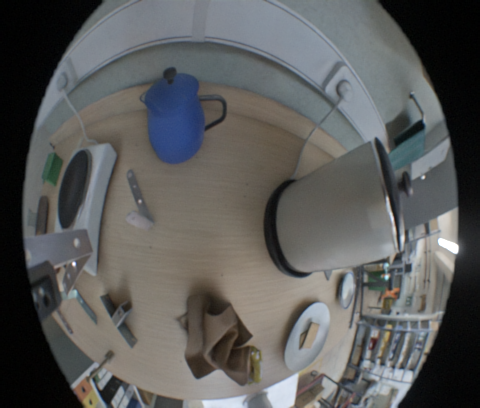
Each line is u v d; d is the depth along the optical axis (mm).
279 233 211
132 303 148
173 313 171
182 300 181
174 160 204
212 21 90
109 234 155
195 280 195
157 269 179
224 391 152
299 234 167
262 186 265
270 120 303
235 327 162
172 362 144
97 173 119
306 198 158
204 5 61
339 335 257
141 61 125
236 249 225
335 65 121
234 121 282
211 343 131
